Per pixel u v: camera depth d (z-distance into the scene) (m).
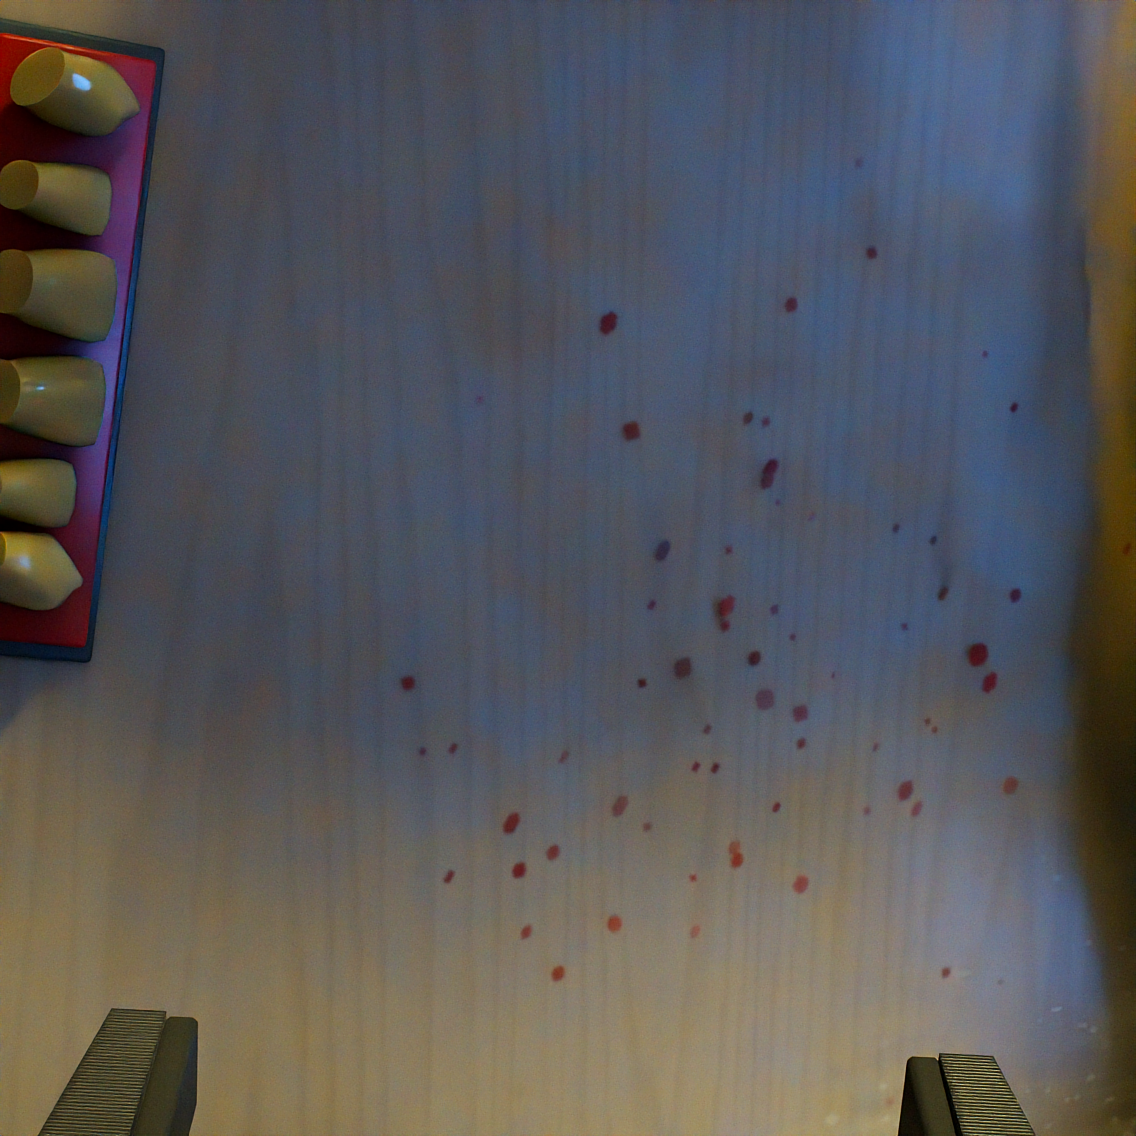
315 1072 0.261
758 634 0.277
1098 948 0.297
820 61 0.274
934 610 0.285
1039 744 0.292
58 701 0.248
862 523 0.281
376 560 0.259
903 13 0.278
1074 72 0.287
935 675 0.286
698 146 0.270
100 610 0.249
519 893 0.268
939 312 0.282
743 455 0.274
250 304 0.252
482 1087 0.268
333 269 0.255
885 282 0.279
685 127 0.269
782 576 0.277
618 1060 0.274
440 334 0.260
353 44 0.254
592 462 0.268
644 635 0.271
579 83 0.264
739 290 0.273
